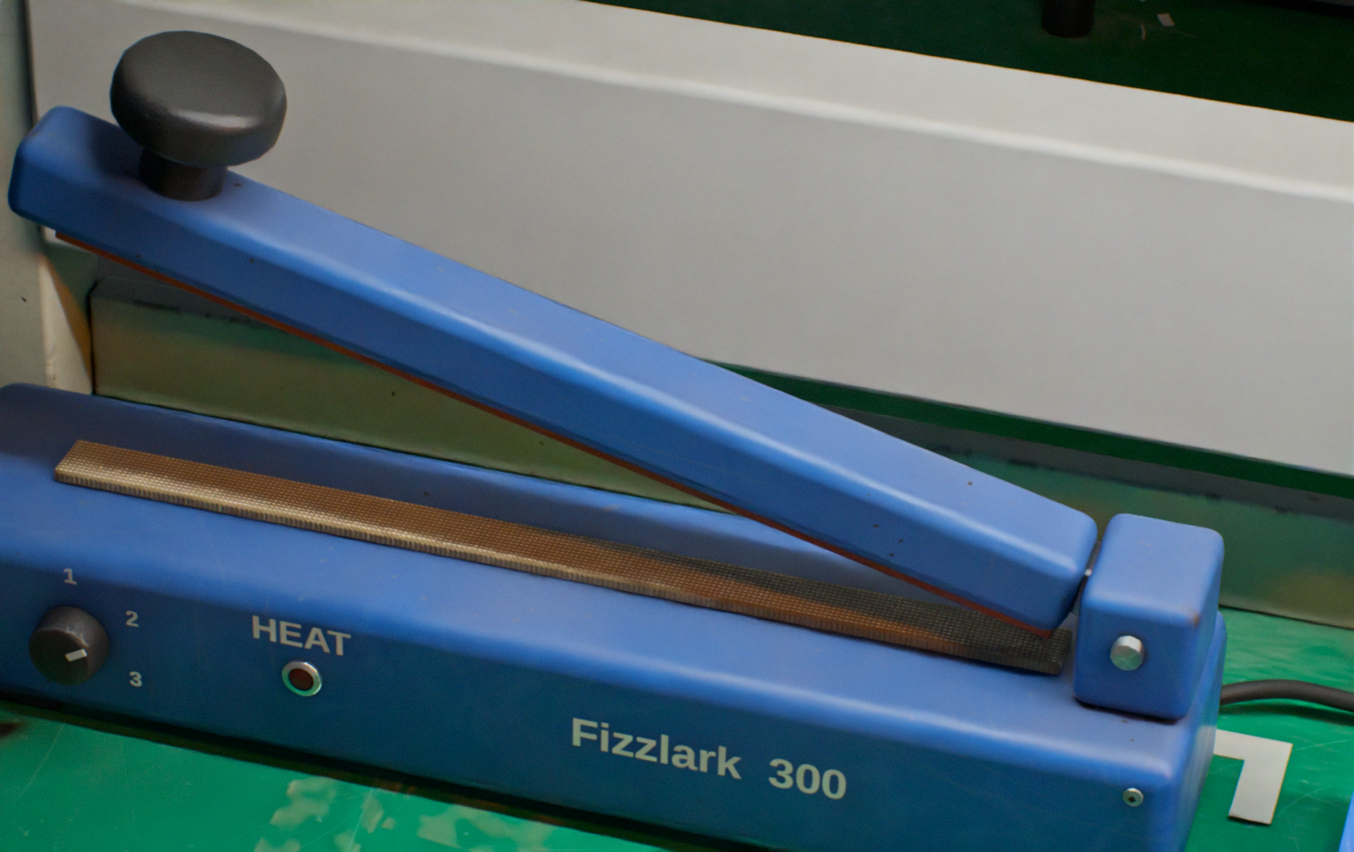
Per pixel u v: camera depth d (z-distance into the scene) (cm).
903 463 107.5
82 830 111.6
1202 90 322.1
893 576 108.5
